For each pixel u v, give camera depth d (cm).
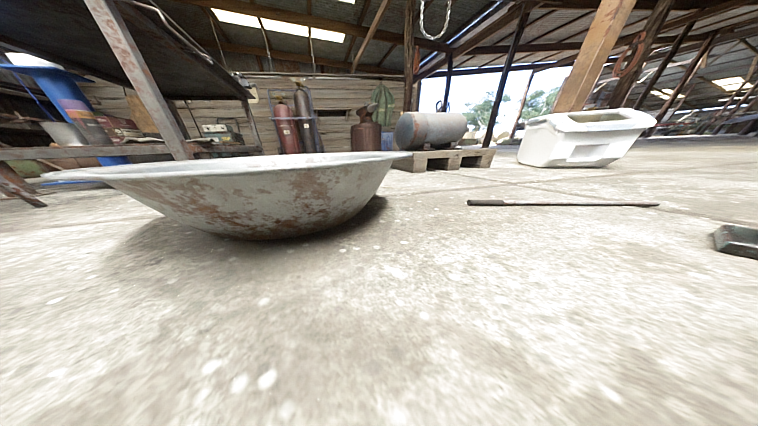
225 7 370.5
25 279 21.6
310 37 474.2
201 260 23.9
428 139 95.3
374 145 223.6
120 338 14.0
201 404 10.1
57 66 98.7
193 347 13.1
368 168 23.0
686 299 15.2
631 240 24.2
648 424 8.7
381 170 26.6
